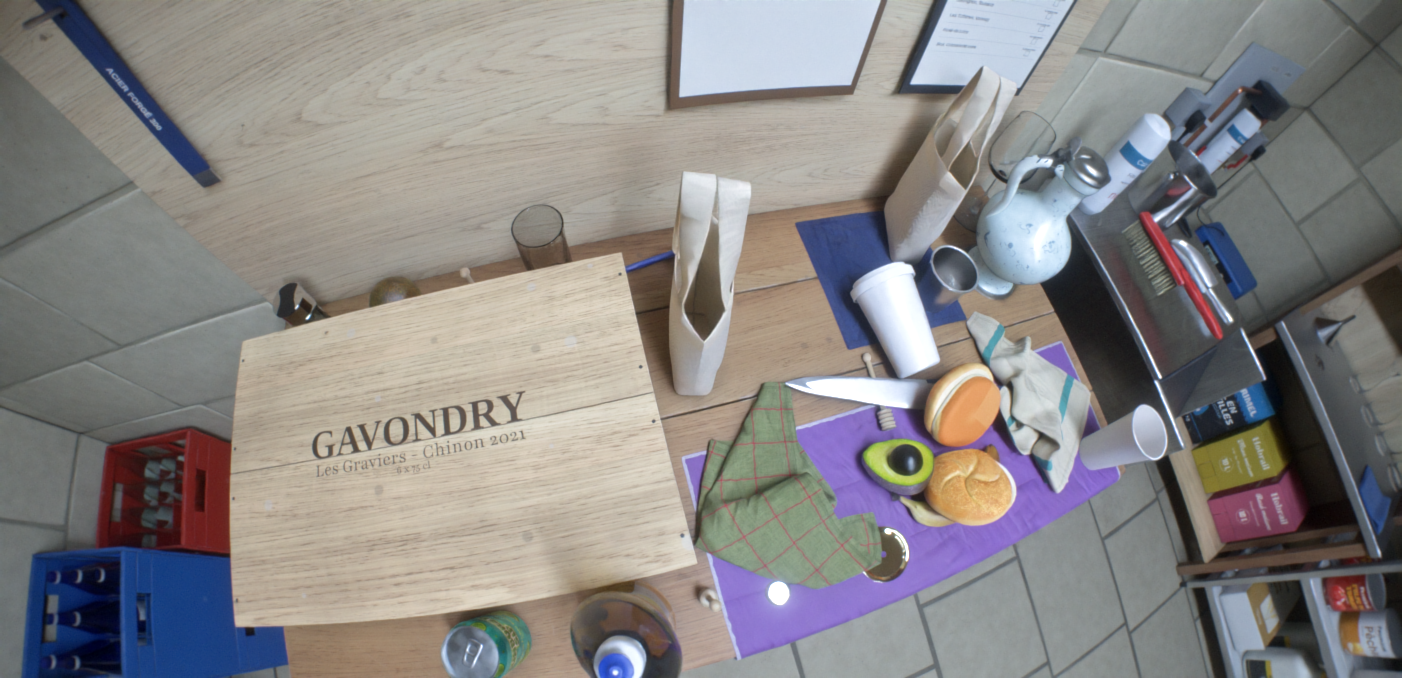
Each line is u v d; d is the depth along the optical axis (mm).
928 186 599
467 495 432
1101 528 1371
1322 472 937
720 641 486
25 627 404
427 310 514
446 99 419
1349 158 752
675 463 574
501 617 436
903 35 486
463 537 414
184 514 732
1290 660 795
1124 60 602
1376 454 697
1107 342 725
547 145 516
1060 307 827
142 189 329
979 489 494
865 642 1207
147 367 604
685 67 457
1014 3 442
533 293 534
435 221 564
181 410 773
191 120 305
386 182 481
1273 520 975
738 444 574
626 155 566
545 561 413
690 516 548
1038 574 1300
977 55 514
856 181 733
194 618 655
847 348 657
